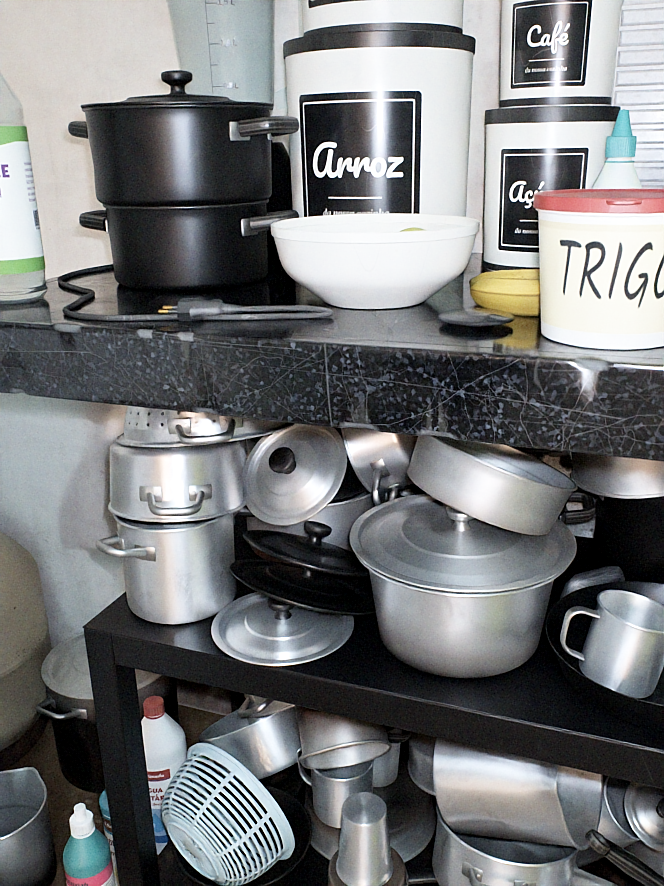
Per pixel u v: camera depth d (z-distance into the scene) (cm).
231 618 101.5
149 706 125.7
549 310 64.9
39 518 165.0
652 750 79.1
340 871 106.3
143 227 88.7
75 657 146.9
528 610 87.3
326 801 118.7
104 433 152.4
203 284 90.6
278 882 114.5
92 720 139.3
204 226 88.5
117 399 75.3
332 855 121.9
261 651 93.9
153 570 97.8
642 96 104.1
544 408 61.7
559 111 90.1
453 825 105.2
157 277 90.2
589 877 106.1
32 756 154.4
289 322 74.2
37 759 153.6
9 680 144.8
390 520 96.9
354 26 91.2
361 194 95.1
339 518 110.3
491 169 97.3
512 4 90.8
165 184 85.9
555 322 64.5
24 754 154.1
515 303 74.6
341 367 66.5
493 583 84.0
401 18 90.5
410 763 129.1
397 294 76.6
